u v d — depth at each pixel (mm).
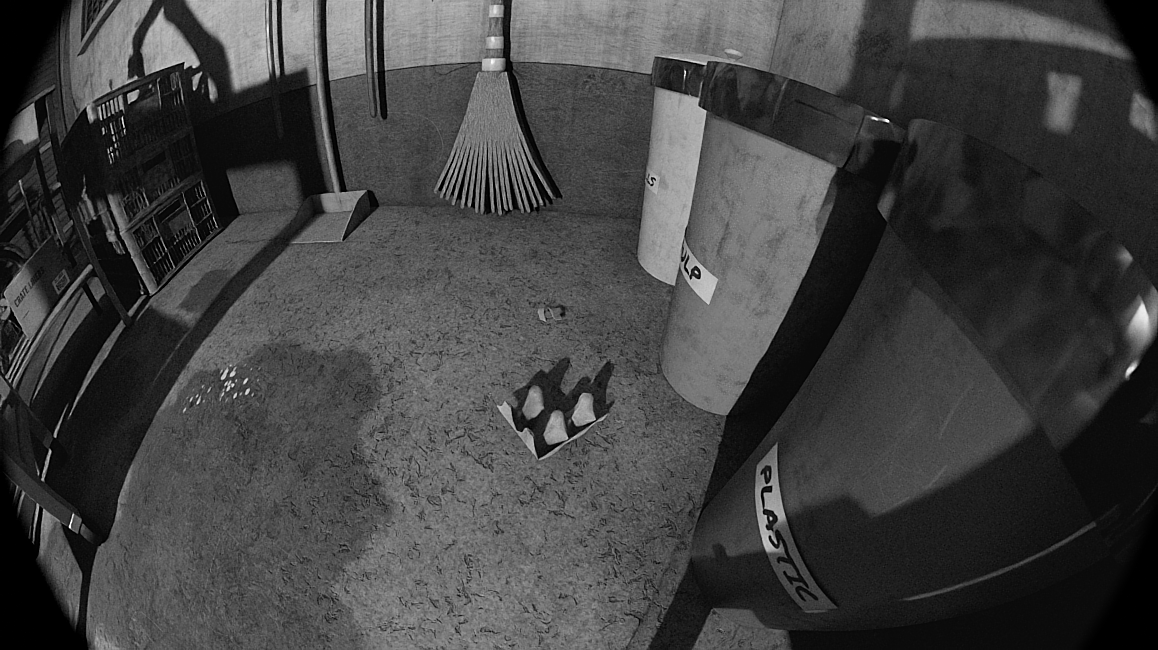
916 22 226
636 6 600
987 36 119
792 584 159
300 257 705
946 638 114
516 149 787
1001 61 117
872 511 110
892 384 113
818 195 251
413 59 658
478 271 725
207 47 423
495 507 371
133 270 421
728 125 292
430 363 526
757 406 513
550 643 252
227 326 494
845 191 235
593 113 789
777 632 252
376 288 648
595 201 958
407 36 613
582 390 524
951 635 110
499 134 761
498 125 746
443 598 273
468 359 543
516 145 780
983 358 65
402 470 384
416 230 837
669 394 534
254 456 330
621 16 619
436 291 661
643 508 390
